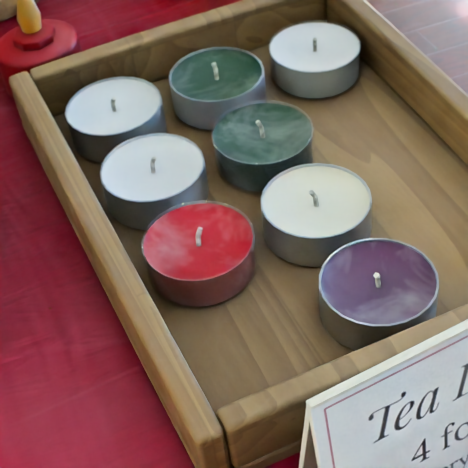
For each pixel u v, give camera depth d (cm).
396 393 23.3
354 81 38.0
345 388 22.2
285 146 34.3
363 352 27.3
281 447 28.0
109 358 31.4
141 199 33.0
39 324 32.6
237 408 26.4
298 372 29.8
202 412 26.4
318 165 33.2
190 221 32.2
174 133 37.2
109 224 31.2
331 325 29.9
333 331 30.0
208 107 36.0
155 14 43.8
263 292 31.9
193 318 31.4
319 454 23.2
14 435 29.9
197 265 31.0
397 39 36.4
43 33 38.8
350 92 38.0
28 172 37.4
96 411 30.2
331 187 32.8
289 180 33.1
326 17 40.5
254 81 36.7
